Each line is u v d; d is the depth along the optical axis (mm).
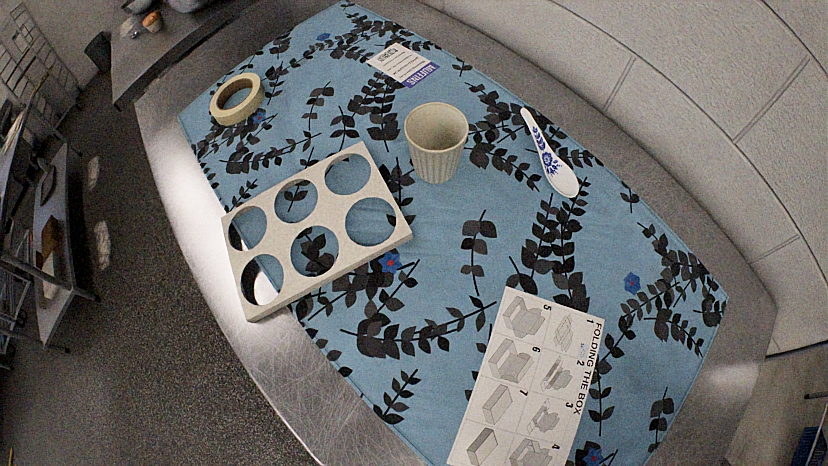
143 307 1229
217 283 386
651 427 312
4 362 871
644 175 447
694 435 299
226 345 1188
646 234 409
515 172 443
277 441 1052
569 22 428
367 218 418
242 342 358
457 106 488
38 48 1127
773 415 945
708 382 326
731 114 303
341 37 565
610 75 442
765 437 905
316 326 368
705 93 321
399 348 360
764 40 191
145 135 497
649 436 307
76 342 1111
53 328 906
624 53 393
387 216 419
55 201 1210
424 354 357
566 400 333
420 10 599
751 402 1008
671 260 394
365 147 437
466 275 391
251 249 383
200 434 1030
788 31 150
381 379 347
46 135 1860
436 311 375
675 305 370
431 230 412
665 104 393
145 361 1129
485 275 391
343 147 460
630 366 344
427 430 325
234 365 1158
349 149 436
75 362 1063
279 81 522
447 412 333
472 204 425
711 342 346
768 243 344
